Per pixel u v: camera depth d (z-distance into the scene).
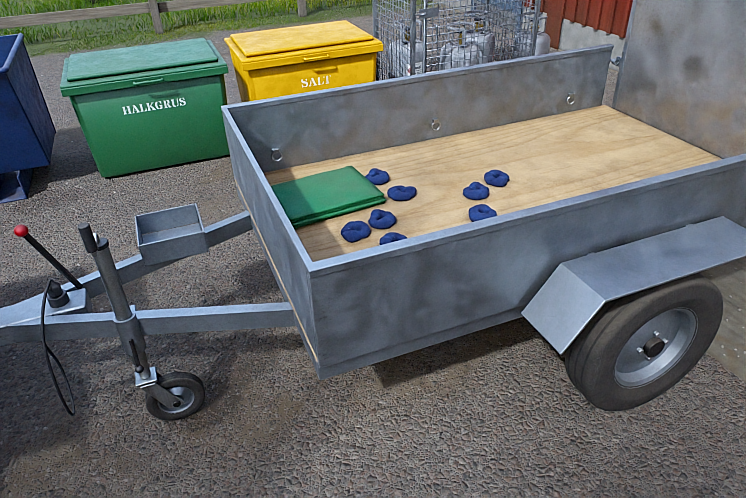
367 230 2.139
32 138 3.401
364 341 1.632
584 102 3.128
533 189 2.409
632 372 2.027
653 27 2.776
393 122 2.748
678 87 2.724
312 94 2.519
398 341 1.685
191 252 2.108
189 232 2.243
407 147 2.802
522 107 2.989
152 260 2.066
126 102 3.517
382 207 2.325
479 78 2.803
